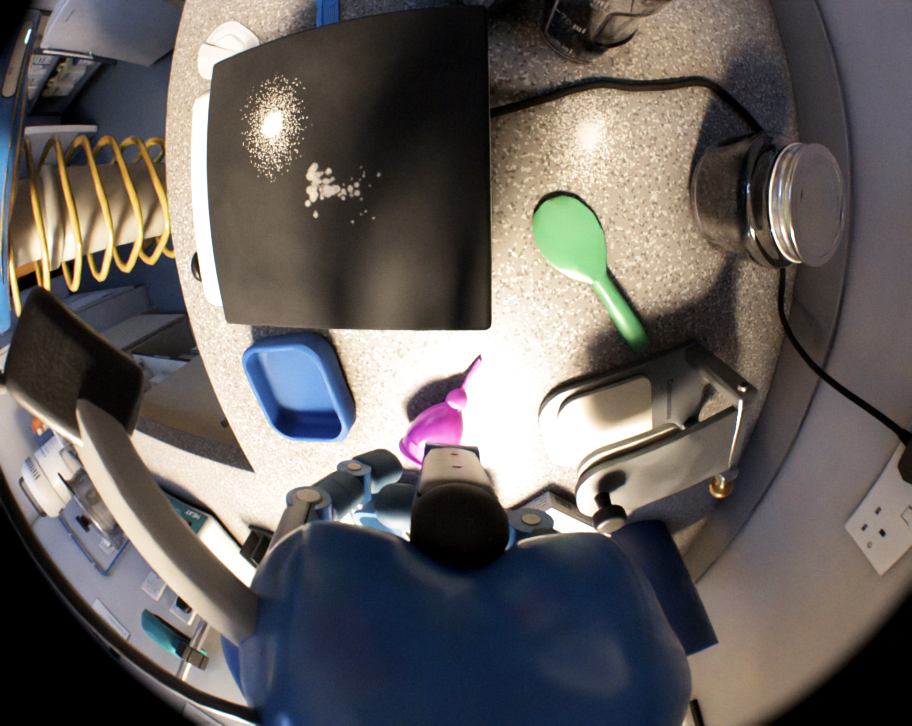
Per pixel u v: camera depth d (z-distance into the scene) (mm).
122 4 311
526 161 202
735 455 174
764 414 254
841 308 167
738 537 246
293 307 138
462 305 137
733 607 186
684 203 208
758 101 183
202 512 309
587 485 173
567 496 280
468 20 106
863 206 134
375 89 114
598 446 245
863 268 141
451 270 133
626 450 175
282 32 172
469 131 119
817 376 185
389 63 111
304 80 111
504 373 241
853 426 132
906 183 82
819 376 169
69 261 1111
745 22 162
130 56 632
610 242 215
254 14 164
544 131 197
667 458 170
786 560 148
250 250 131
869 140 110
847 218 149
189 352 867
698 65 179
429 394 246
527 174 204
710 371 192
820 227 120
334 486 103
